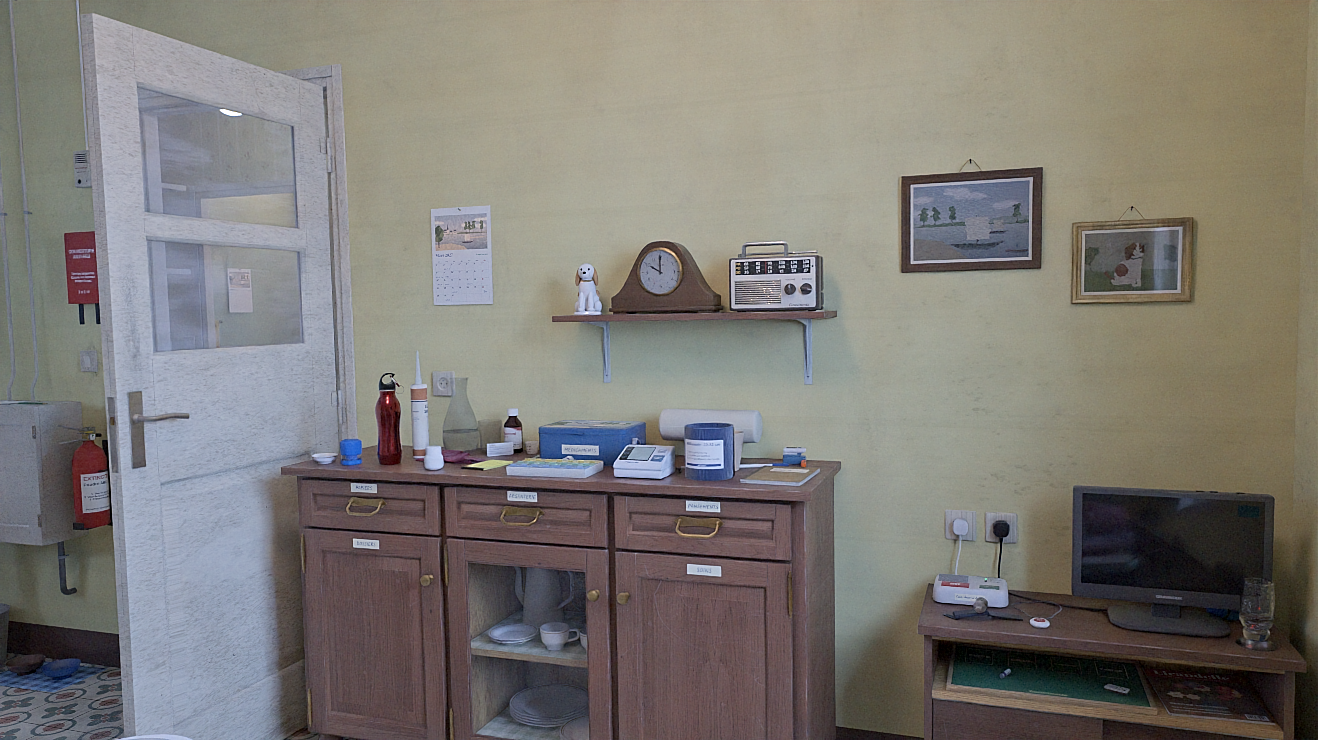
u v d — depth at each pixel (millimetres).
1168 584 2168
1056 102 2363
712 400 2721
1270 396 2255
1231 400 2283
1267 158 2222
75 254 3433
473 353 2975
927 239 2483
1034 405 2431
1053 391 2414
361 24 3024
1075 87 2346
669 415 2649
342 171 3079
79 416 3546
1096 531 2210
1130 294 2330
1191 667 2342
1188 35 2258
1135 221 2307
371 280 3082
